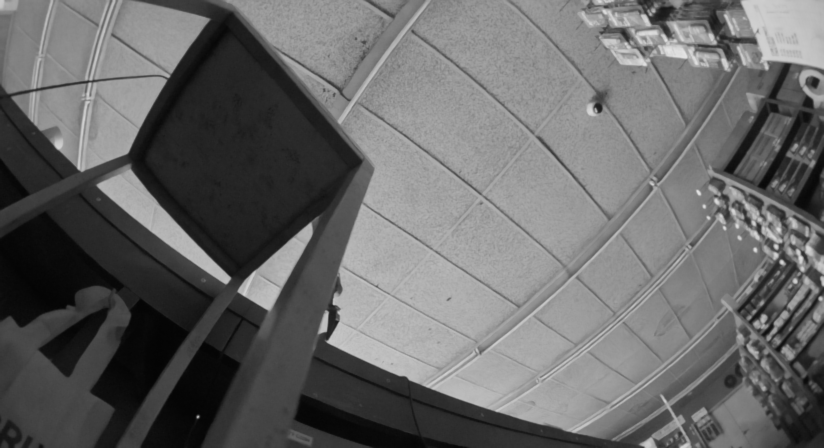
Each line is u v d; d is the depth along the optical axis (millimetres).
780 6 207
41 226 430
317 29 1648
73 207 366
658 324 2898
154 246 464
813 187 755
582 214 2213
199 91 380
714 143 1813
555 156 2010
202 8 256
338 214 247
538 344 2944
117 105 1794
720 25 487
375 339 2896
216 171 442
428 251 2398
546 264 2446
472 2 1550
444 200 2191
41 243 456
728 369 3940
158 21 1512
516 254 2400
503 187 2132
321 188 455
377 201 2205
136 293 380
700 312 2856
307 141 421
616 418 4183
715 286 2641
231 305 504
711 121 1726
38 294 557
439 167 2078
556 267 2461
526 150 1997
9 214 171
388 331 2837
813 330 1102
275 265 2504
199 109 393
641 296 2581
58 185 255
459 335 2848
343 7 1583
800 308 1370
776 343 1530
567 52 1653
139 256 429
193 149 423
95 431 181
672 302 2724
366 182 363
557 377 3282
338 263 202
